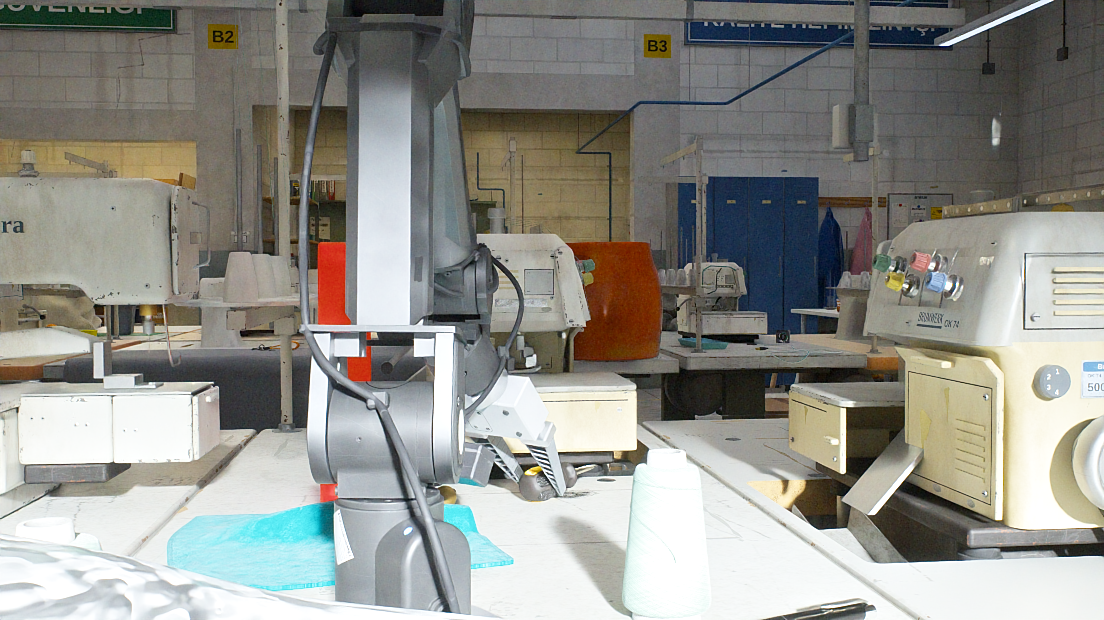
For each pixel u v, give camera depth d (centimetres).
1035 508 84.9
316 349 60.6
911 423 100.1
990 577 81.5
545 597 77.0
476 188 1213.9
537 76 917.9
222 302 112.2
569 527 98.0
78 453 103.0
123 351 340.9
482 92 912.9
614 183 1232.2
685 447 142.0
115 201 102.1
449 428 60.5
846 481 109.8
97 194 101.9
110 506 107.4
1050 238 85.2
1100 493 80.6
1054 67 914.6
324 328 61.4
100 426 103.1
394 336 373.8
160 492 114.2
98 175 416.8
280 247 156.7
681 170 935.7
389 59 62.7
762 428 158.9
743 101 940.1
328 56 62.8
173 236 103.5
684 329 393.4
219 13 885.4
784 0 938.9
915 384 99.2
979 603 75.2
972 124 965.5
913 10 438.5
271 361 299.6
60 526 51.2
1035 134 944.2
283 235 156.4
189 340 415.2
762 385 335.3
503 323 131.4
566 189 1226.0
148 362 295.8
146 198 102.3
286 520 92.3
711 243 894.4
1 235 101.3
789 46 940.9
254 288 118.8
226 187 890.8
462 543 60.2
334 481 62.9
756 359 316.4
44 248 101.7
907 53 956.2
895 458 100.7
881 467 101.6
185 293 106.5
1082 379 84.8
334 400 61.5
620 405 120.2
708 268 379.6
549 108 920.1
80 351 105.8
